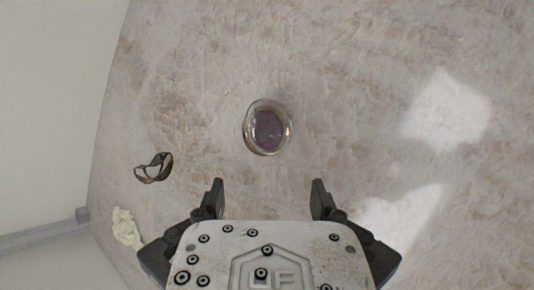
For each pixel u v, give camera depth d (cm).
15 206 50.3
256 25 35.6
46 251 56.1
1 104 39.9
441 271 24.1
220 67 39.4
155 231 50.7
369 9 27.3
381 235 27.9
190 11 42.5
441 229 24.2
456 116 23.2
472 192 22.5
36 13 38.2
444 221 24.1
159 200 49.2
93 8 47.0
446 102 23.7
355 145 29.3
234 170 38.8
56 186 58.8
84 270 57.3
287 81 33.5
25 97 43.7
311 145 32.2
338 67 29.8
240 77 37.5
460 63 22.6
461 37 22.3
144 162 51.2
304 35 31.9
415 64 25.1
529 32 18.1
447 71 23.4
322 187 18.5
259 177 36.5
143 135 50.9
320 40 30.8
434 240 24.6
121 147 56.0
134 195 54.1
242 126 36.4
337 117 30.3
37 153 50.9
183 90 44.0
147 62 49.4
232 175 39.1
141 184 52.3
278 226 13.1
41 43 41.7
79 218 65.6
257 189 36.8
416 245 25.7
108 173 60.2
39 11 38.5
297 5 32.1
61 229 61.3
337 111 30.2
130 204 55.3
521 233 19.4
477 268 21.9
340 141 30.2
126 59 53.7
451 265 23.5
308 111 32.2
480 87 21.7
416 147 25.6
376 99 27.7
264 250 11.4
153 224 50.9
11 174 47.0
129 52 53.0
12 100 41.6
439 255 24.3
